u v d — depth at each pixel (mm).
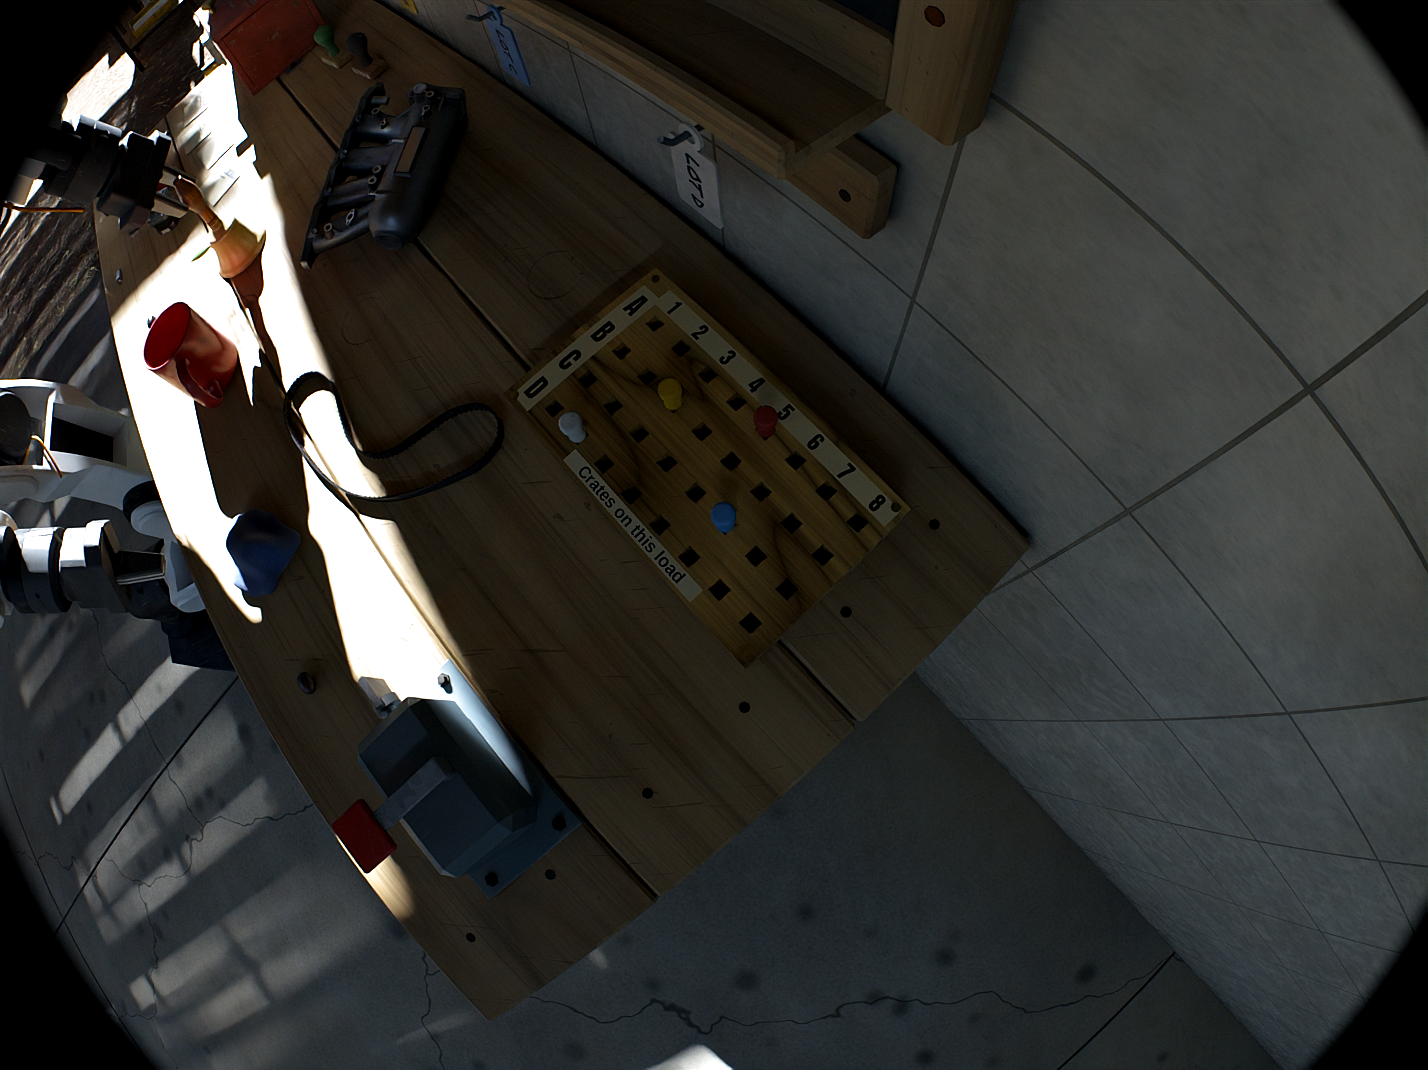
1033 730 963
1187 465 342
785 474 553
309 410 627
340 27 811
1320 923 481
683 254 644
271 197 713
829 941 1248
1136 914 1208
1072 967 1190
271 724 551
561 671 555
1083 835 1155
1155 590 454
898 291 473
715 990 1230
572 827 519
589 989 1236
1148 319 297
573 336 592
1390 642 253
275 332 655
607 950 1259
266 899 1286
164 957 1224
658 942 1262
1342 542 258
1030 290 359
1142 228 259
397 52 770
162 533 903
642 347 586
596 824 524
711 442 562
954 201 354
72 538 471
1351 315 186
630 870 519
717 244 656
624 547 578
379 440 613
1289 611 327
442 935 501
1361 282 172
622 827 523
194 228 718
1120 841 969
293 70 790
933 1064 1154
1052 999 1174
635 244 650
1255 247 211
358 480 605
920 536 569
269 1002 1209
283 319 659
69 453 681
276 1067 1152
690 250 645
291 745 546
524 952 497
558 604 569
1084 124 242
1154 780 683
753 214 553
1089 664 641
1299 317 212
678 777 531
